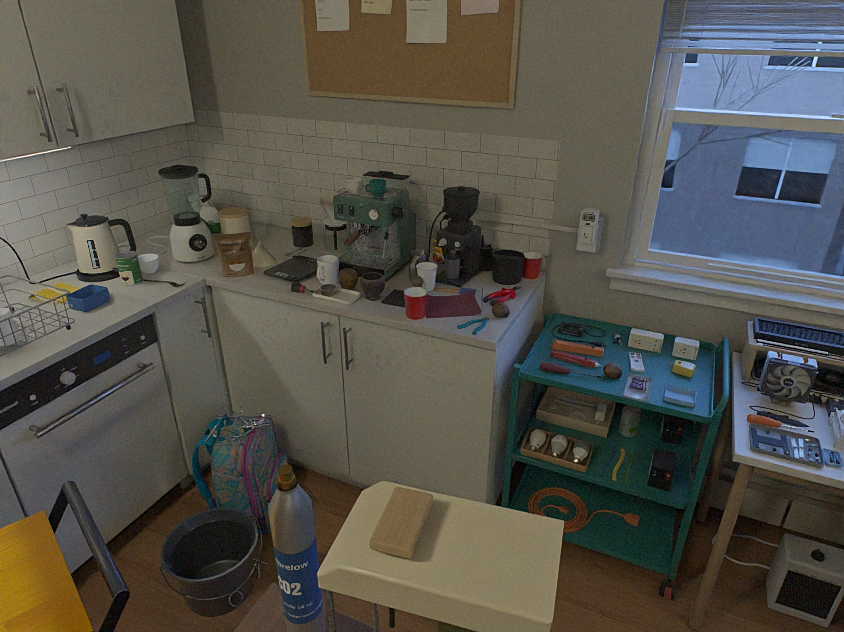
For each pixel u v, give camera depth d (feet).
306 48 7.779
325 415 7.671
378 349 6.815
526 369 6.493
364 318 6.625
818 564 6.216
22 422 5.734
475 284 7.332
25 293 7.026
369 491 2.179
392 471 7.574
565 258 7.523
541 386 7.943
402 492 2.048
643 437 7.203
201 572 7.042
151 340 6.968
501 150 7.294
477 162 7.489
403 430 7.186
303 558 2.723
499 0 6.563
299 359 7.442
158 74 7.391
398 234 7.444
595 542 6.995
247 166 9.077
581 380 6.302
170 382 7.371
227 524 6.995
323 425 7.769
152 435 7.301
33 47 5.986
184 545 6.789
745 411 5.821
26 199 7.276
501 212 7.632
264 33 8.007
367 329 6.760
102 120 6.826
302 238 8.396
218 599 6.391
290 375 7.637
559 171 7.100
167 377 7.353
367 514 2.035
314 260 7.859
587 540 7.021
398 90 7.498
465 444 6.855
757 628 6.446
